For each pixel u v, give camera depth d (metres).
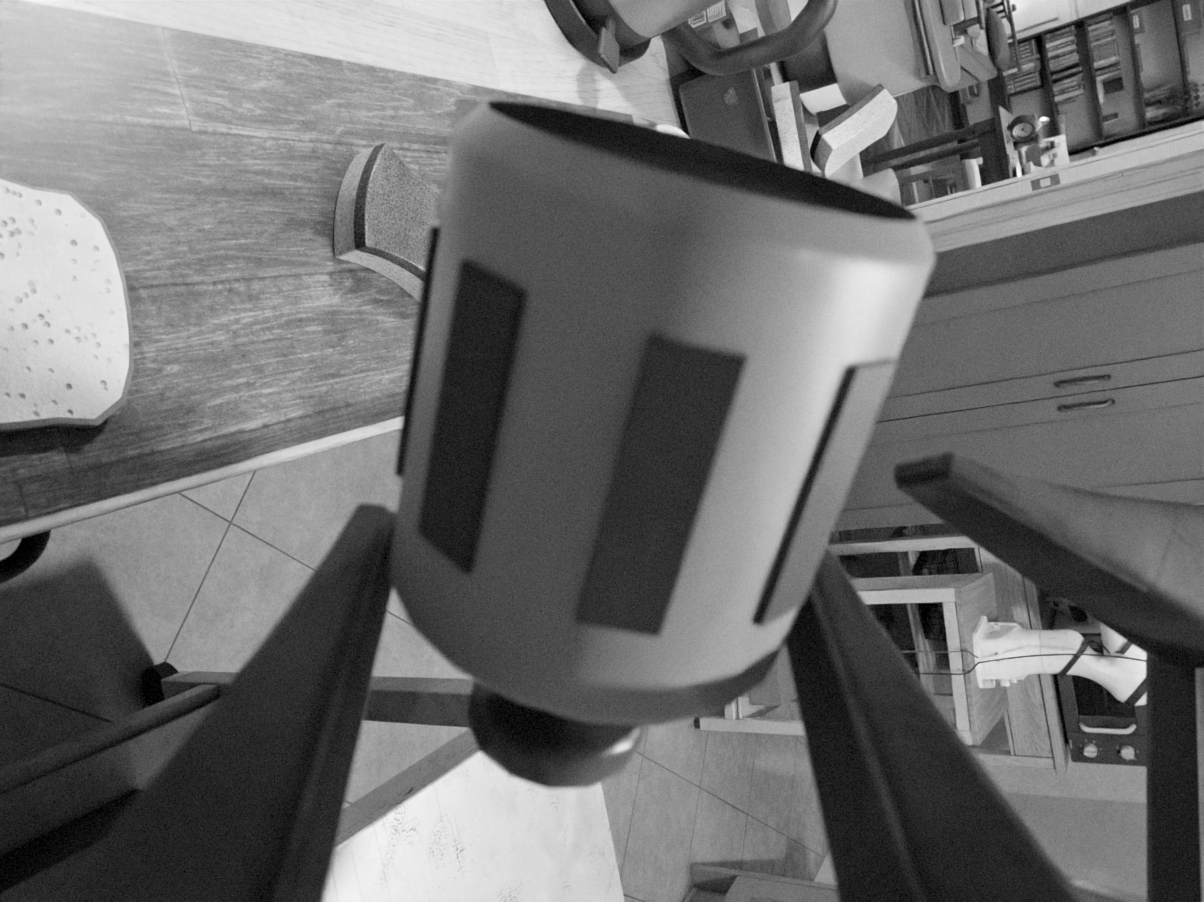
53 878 0.847
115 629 1.229
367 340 0.512
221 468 0.425
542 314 0.072
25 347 0.346
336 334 0.493
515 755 0.105
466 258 0.076
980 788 0.083
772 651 0.094
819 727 0.098
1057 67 7.030
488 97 0.637
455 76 0.610
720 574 0.080
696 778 2.521
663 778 2.374
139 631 1.257
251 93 0.465
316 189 0.494
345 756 0.086
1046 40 7.024
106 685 1.210
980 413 2.675
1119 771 3.151
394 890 0.641
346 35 0.529
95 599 1.212
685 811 2.449
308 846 0.072
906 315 0.079
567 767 0.105
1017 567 0.165
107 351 0.373
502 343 0.074
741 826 2.715
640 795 2.272
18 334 0.345
